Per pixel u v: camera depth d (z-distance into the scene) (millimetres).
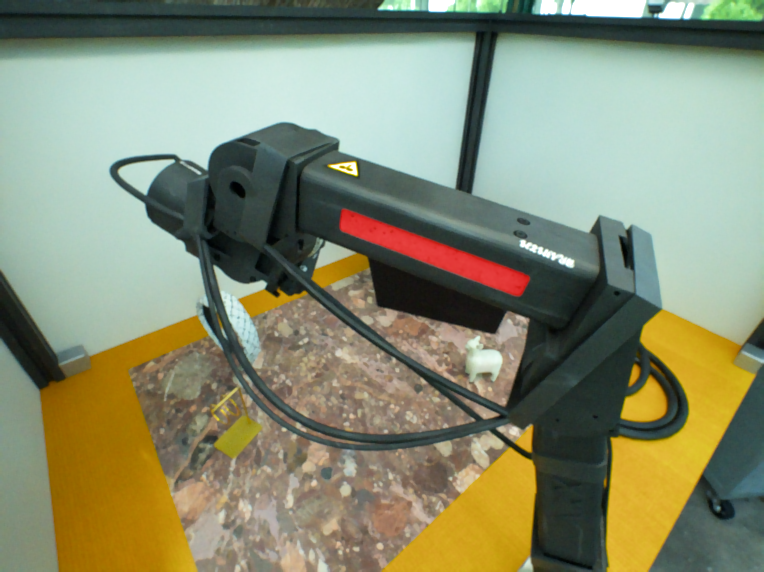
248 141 253
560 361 223
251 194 253
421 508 534
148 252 730
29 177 574
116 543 492
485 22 959
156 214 310
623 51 798
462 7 14761
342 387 701
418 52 911
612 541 507
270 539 499
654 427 636
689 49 718
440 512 530
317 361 751
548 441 284
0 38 470
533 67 952
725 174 740
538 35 917
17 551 400
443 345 794
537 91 964
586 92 879
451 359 763
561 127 949
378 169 261
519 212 245
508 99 1032
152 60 603
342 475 569
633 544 505
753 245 744
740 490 1324
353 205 240
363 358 760
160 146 663
